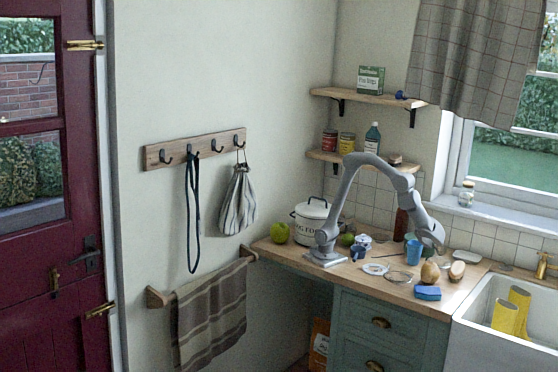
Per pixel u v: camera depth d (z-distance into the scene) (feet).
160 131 5.880
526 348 5.544
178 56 5.848
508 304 6.415
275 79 7.414
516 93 4.386
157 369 6.698
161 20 5.534
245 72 6.851
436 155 7.874
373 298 6.795
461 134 8.202
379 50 8.060
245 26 6.649
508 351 5.678
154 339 6.533
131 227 5.836
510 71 4.347
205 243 6.949
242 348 8.243
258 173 7.575
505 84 4.393
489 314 7.398
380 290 6.591
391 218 8.538
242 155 7.183
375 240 7.949
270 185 7.889
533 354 5.510
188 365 6.683
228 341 7.343
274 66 7.328
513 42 4.268
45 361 5.474
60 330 5.560
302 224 7.704
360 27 8.165
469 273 7.174
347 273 7.003
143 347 6.400
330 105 8.796
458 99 4.645
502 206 8.022
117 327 6.150
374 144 8.026
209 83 6.350
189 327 6.568
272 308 8.724
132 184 5.715
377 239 8.221
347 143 8.221
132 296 6.070
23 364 5.252
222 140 6.684
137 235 5.935
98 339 5.944
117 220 5.727
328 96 7.995
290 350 9.583
